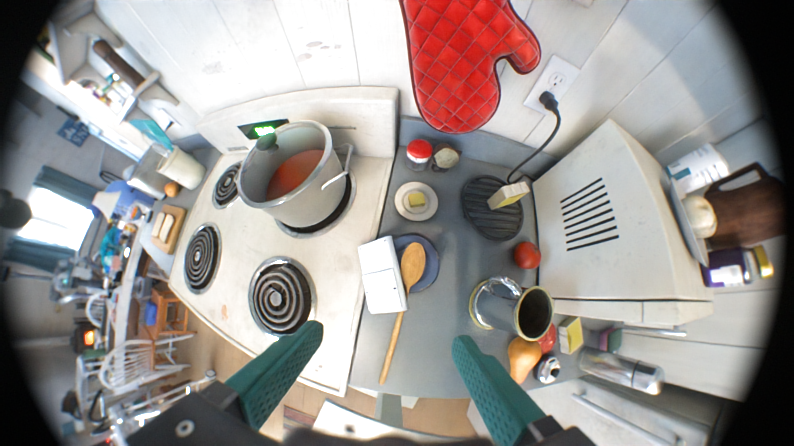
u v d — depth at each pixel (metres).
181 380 0.678
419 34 0.120
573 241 0.209
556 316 0.258
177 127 0.361
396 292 0.255
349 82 0.280
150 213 0.377
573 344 0.207
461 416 0.755
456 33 0.109
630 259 0.096
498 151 0.354
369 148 0.389
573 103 0.176
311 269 0.321
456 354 0.084
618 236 0.120
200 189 0.412
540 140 0.291
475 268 0.311
